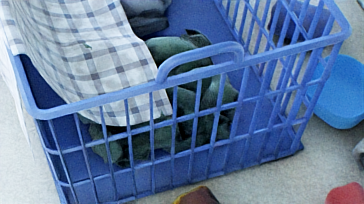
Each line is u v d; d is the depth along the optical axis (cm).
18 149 118.0
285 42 125.5
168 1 128.1
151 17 125.1
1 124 121.0
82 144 96.5
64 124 119.4
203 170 112.5
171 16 130.3
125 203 111.0
